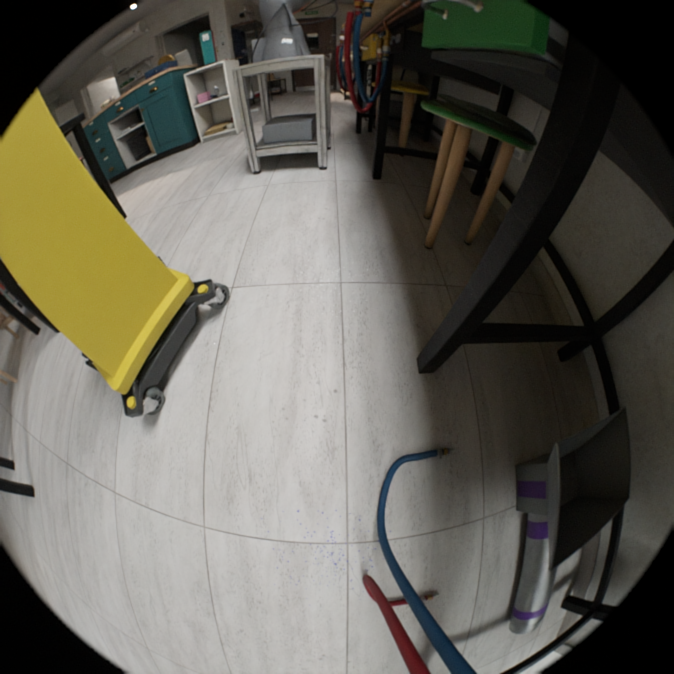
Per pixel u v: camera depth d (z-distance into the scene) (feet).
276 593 0.980
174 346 1.617
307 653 0.667
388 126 4.926
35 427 1.269
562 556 0.452
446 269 2.198
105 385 1.643
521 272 0.713
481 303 0.912
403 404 1.619
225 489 1.341
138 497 1.220
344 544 1.185
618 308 0.927
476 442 1.461
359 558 1.131
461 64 0.507
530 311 1.986
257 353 1.804
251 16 3.057
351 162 3.375
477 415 1.553
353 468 1.430
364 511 1.293
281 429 1.550
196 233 2.552
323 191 2.860
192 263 2.294
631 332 0.870
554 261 1.699
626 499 0.428
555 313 1.918
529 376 1.668
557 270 1.678
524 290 2.115
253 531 1.213
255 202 2.790
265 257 2.271
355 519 1.269
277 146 2.861
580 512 0.666
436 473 1.385
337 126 4.738
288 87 11.456
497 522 1.149
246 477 1.390
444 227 2.529
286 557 1.132
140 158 4.588
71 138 3.886
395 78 3.155
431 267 2.203
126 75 3.085
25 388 1.490
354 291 2.058
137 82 3.955
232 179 3.234
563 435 1.383
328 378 1.714
